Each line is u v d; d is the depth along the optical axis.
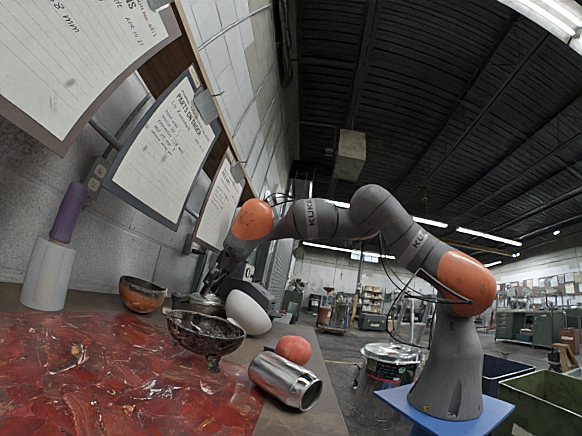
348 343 3.854
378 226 0.558
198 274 0.942
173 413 0.120
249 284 0.730
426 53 1.600
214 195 0.551
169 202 0.357
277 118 2.027
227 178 0.614
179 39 0.252
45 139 0.090
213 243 0.594
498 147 2.388
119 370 0.142
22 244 0.157
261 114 1.520
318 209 0.592
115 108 0.332
